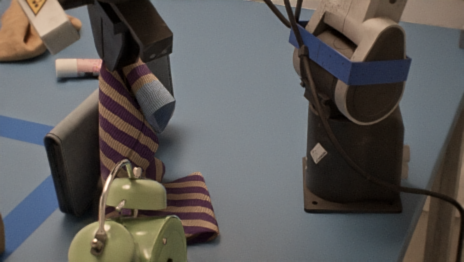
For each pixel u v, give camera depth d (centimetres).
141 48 64.7
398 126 76.0
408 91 98.6
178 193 80.5
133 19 65.6
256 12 119.5
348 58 72.8
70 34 63.4
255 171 85.1
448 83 100.1
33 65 106.8
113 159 75.2
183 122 93.8
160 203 59.7
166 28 65.3
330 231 76.6
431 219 124.1
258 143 89.7
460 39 107.4
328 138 76.5
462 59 105.3
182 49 109.8
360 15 72.1
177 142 90.2
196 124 93.4
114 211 79.3
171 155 88.1
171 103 79.1
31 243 76.1
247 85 100.9
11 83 102.7
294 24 75.6
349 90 71.5
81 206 79.0
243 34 113.3
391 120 76.1
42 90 101.0
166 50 66.0
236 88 100.3
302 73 78.3
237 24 116.1
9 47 106.5
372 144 76.7
